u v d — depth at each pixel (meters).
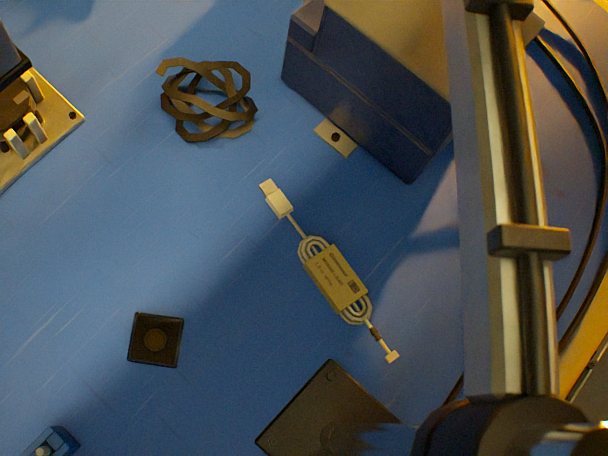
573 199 0.530
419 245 0.498
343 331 0.468
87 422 0.425
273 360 0.455
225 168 0.504
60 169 0.489
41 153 0.485
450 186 0.520
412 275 0.489
